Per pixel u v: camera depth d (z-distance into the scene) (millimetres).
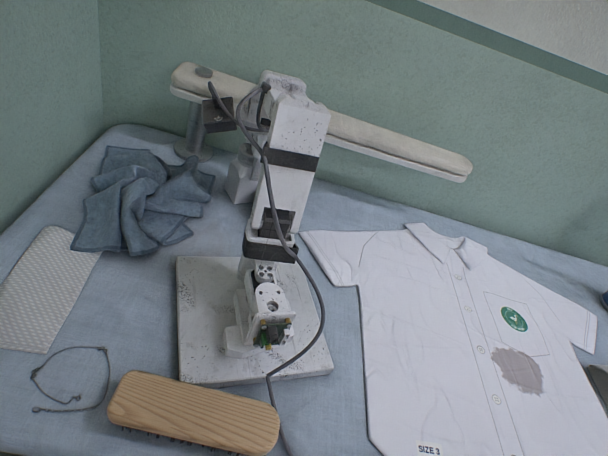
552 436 490
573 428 509
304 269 424
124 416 333
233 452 371
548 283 751
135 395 348
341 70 659
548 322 658
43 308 414
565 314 687
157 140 703
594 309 734
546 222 840
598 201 794
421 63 641
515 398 516
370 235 684
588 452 489
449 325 579
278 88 439
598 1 564
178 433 338
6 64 458
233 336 426
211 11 613
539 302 690
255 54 652
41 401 353
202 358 412
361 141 640
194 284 478
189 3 607
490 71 641
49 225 497
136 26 636
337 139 641
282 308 401
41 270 444
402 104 690
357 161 775
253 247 414
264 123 531
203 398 364
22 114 513
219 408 362
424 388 485
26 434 333
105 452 341
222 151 742
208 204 619
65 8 539
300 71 665
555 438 489
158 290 476
